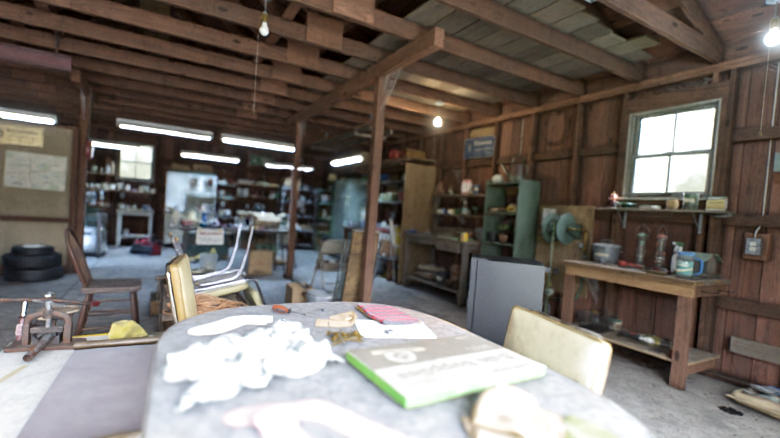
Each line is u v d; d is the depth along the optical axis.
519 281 3.016
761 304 2.959
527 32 2.989
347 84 4.361
